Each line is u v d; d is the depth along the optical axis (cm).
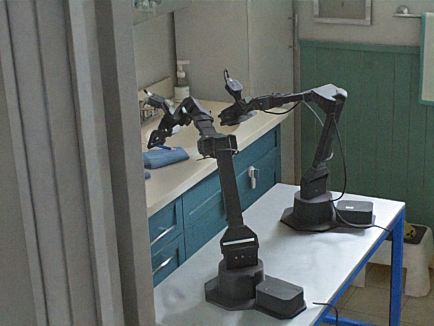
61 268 123.9
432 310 354.7
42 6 111.6
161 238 271.1
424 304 359.4
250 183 324.9
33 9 110.8
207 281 239.7
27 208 122.0
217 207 303.8
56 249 123.0
